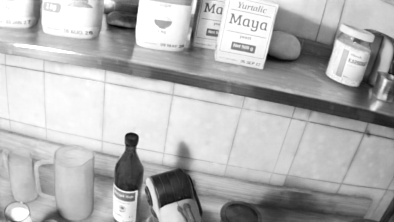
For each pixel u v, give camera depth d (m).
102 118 0.986
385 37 0.672
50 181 0.976
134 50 0.605
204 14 0.658
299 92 0.572
